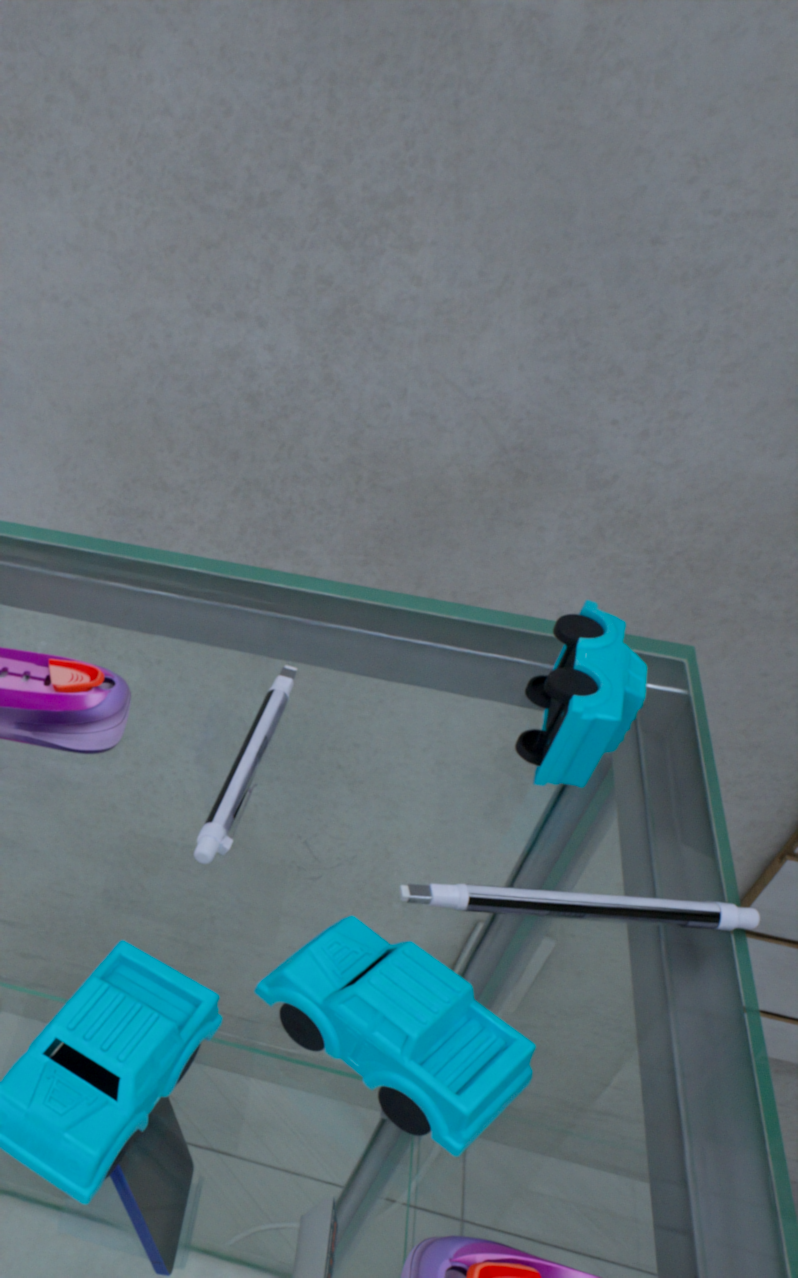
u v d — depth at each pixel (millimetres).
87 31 701
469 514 845
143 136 733
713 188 665
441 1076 321
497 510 837
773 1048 1114
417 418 807
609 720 409
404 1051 319
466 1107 310
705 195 668
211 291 788
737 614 838
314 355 797
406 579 897
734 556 810
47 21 704
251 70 691
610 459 788
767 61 618
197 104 711
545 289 727
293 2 661
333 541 893
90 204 771
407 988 325
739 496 780
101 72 715
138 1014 318
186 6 678
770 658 855
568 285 721
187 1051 327
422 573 889
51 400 879
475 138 681
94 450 898
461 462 820
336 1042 337
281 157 718
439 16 646
